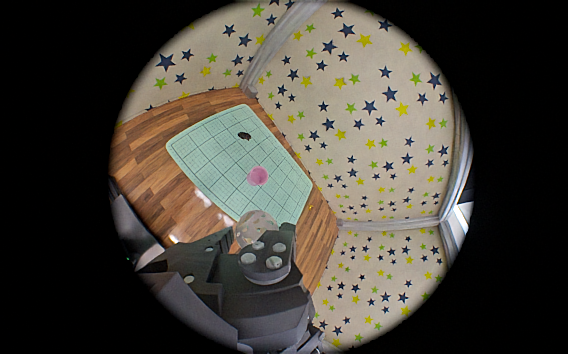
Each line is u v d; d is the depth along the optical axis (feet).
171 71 0.225
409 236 0.803
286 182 1.164
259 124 1.071
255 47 0.508
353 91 0.613
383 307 0.356
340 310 0.600
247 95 1.000
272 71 0.781
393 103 0.482
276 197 1.028
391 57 0.258
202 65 0.378
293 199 1.179
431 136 0.385
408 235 0.825
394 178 0.835
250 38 0.385
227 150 0.779
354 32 0.253
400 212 0.981
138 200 0.230
